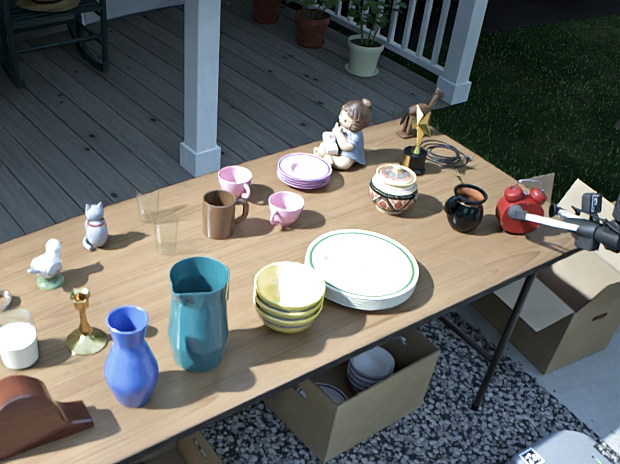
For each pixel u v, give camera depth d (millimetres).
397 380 2172
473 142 3579
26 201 3169
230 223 1733
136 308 1305
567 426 2381
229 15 4635
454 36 3604
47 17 3554
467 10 3448
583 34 4775
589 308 2312
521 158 3499
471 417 2400
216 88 3001
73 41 3737
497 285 1680
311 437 2262
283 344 1537
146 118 3654
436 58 3842
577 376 2529
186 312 1360
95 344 1520
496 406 2432
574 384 2504
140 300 1621
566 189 3331
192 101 3031
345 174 1965
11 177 3299
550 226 1843
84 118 3659
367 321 1585
